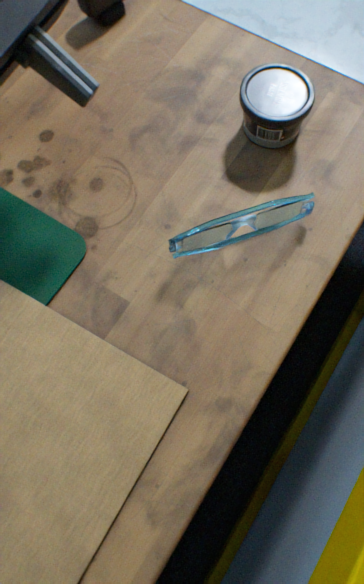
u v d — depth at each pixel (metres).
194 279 0.473
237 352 0.448
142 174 0.516
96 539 0.389
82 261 0.480
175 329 0.455
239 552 0.979
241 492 1.156
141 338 0.452
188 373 0.441
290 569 0.504
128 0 0.606
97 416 0.423
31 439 0.415
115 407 0.425
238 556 0.960
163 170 0.518
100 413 0.424
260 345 0.450
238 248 0.485
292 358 1.272
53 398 0.427
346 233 0.491
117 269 0.477
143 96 0.553
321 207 0.502
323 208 0.502
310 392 1.141
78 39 0.583
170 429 0.423
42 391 0.429
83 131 0.535
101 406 0.426
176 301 0.465
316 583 0.308
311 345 1.284
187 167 0.519
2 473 0.406
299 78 0.502
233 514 1.139
